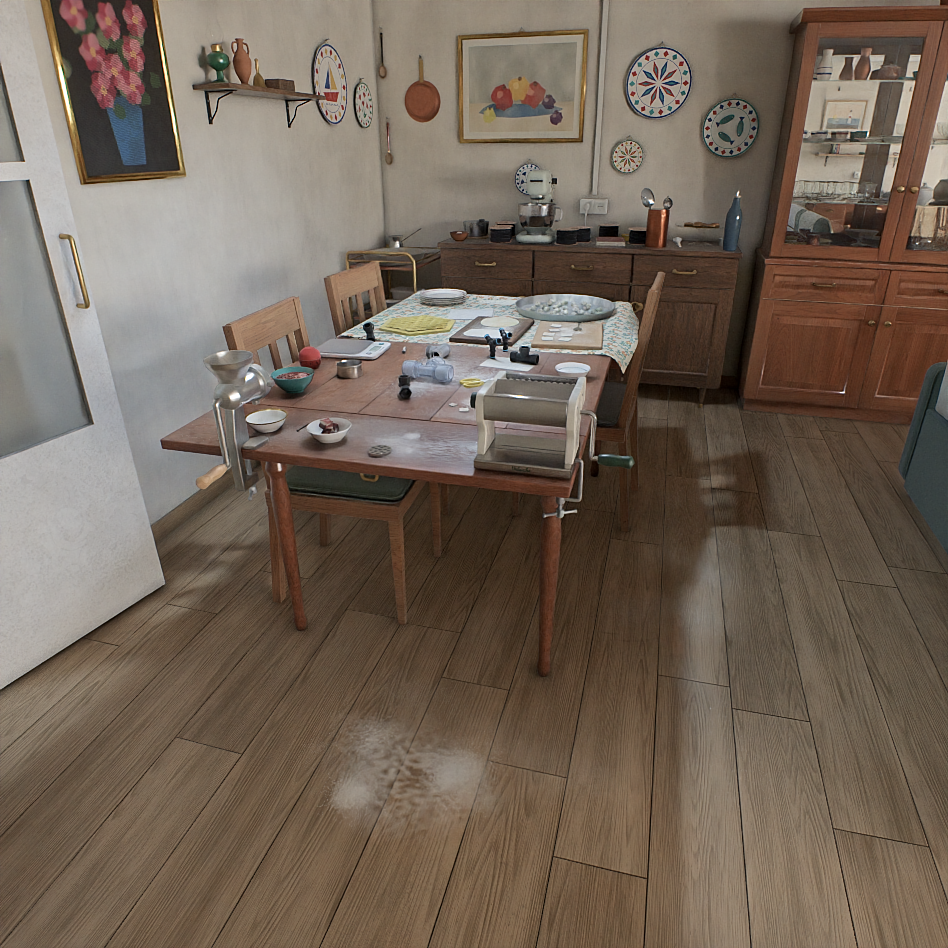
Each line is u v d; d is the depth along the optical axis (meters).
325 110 3.249
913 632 1.967
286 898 1.274
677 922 1.227
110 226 2.083
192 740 1.625
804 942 1.188
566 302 2.610
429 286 4.228
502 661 1.878
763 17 3.175
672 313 3.476
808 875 1.303
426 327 2.259
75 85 1.882
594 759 1.571
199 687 1.788
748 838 1.380
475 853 1.359
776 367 3.473
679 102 3.417
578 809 1.450
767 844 1.367
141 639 1.965
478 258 3.622
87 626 1.972
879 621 2.016
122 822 1.418
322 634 1.987
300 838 1.390
